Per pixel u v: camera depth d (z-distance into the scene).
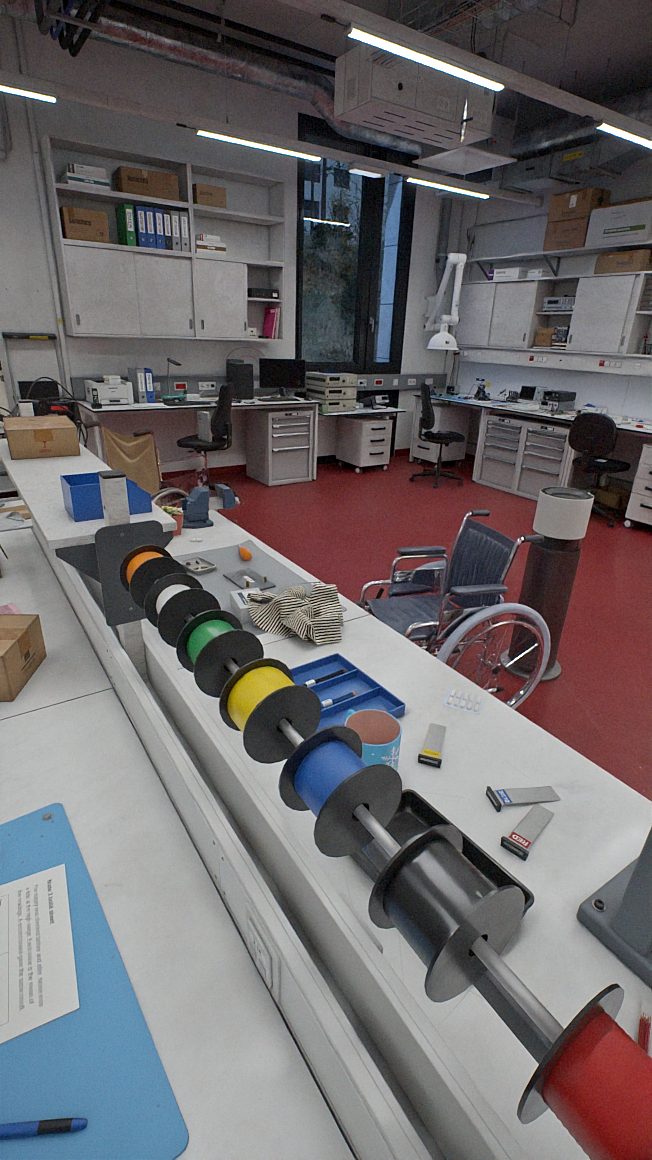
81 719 1.111
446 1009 0.656
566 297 6.011
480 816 0.922
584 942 0.735
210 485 5.742
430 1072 0.528
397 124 4.218
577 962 0.711
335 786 0.529
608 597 3.885
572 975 0.697
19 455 1.640
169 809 0.913
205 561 1.841
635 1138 0.306
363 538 4.818
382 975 0.593
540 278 6.147
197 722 0.970
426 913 0.420
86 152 4.851
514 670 2.951
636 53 4.611
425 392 6.231
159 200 5.047
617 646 3.264
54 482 1.429
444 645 2.301
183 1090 0.578
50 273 5.056
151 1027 0.629
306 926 0.724
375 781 0.534
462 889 0.424
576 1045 0.341
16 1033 0.615
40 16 3.571
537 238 6.435
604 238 5.491
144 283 5.241
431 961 0.395
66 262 4.837
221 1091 0.579
